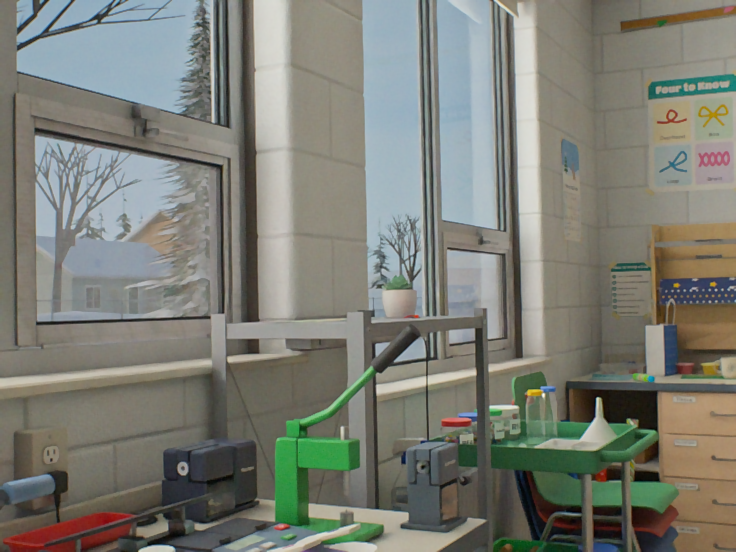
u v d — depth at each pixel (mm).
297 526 1458
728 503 3838
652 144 4773
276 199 2243
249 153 2280
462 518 1526
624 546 2637
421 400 2839
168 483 1591
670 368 4358
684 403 3967
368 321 1757
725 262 4590
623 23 4846
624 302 4823
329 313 2361
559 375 4159
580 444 2485
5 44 1641
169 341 2011
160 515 1626
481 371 2326
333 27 2429
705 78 4663
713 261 4616
